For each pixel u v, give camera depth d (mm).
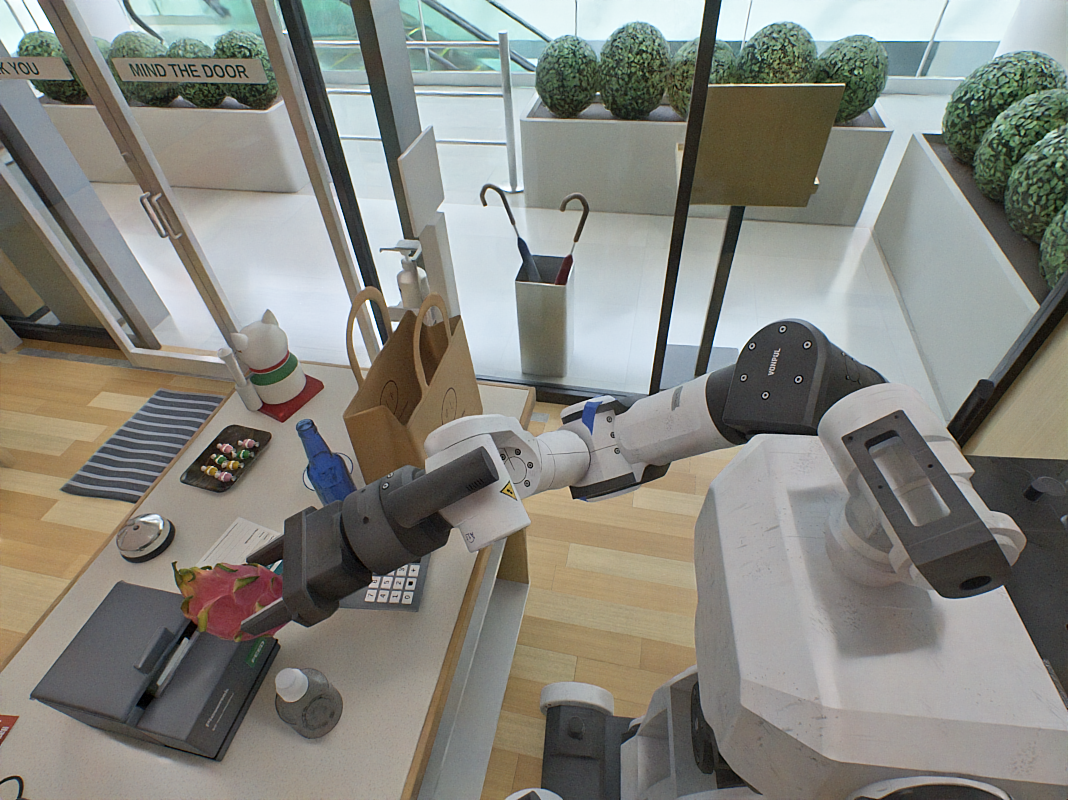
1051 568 383
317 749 723
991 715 324
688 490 2116
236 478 1035
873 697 334
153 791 699
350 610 852
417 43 3472
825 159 3196
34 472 2332
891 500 303
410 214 1262
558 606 1822
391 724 739
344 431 1114
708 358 2452
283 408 1136
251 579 561
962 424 470
